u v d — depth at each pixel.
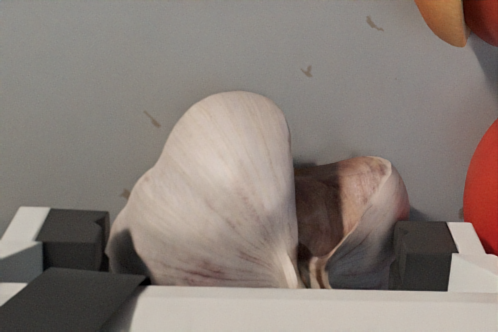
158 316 0.132
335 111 0.220
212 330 0.131
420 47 0.219
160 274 0.185
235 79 0.210
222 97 0.191
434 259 0.184
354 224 0.198
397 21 0.215
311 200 0.203
